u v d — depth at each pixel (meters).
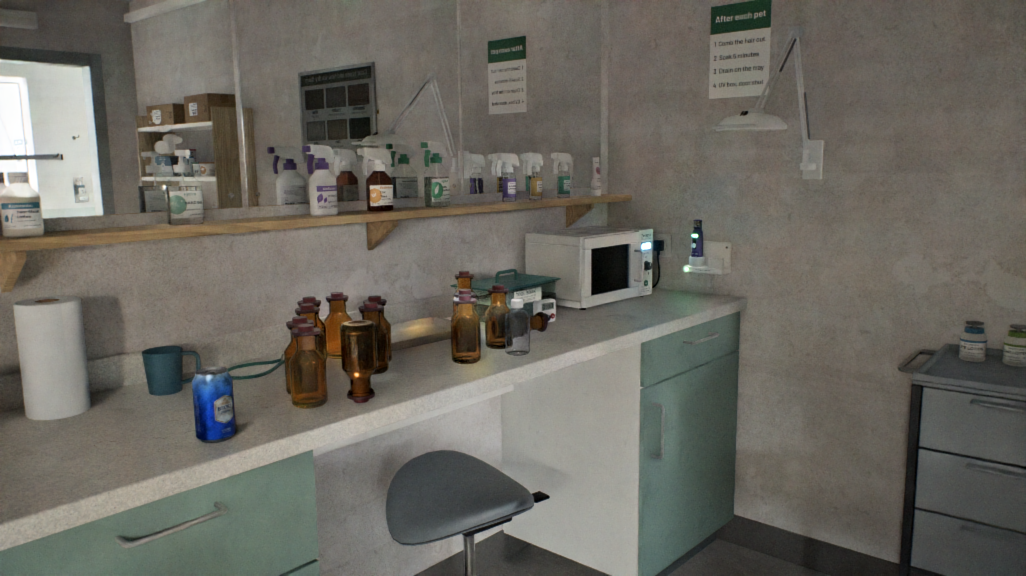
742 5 2.595
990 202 2.199
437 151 2.250
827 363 2.559
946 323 2.311
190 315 1.847
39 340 1.481
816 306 2.559
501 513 1.793
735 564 2.719
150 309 1.776
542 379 2.553
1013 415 1.845
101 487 1.184
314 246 2.082
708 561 2.743
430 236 2.383
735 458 2.801
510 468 2.701
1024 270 2.165
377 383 1.722
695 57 2.731
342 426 1.476
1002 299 2.209
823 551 2.641
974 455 1.908
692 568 2.697
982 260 2.229
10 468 1.265
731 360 2.703
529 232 2.722
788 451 2.686
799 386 2.631
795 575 2.642
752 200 2.659
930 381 1.943
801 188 2.544
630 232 2.654
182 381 1.681
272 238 1.987
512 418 2.665
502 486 1.956
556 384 2.517
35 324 1.476
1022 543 1.845
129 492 1.191
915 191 2.322
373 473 2.305
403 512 1.895
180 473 1.248
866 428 2.502
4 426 1.473
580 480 2.500
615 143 2.991
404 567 2.433
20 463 1.286
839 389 2.544
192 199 1.720
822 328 2.555
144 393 1.674
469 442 2.597
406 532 1.846
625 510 2.397
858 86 2.390
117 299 1.720
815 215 2.525
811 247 2.546
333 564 2.228
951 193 2.260
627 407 2.344
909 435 1.989
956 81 2.217
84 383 1.548
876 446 2.489
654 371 2.332
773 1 2.528
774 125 2.077
